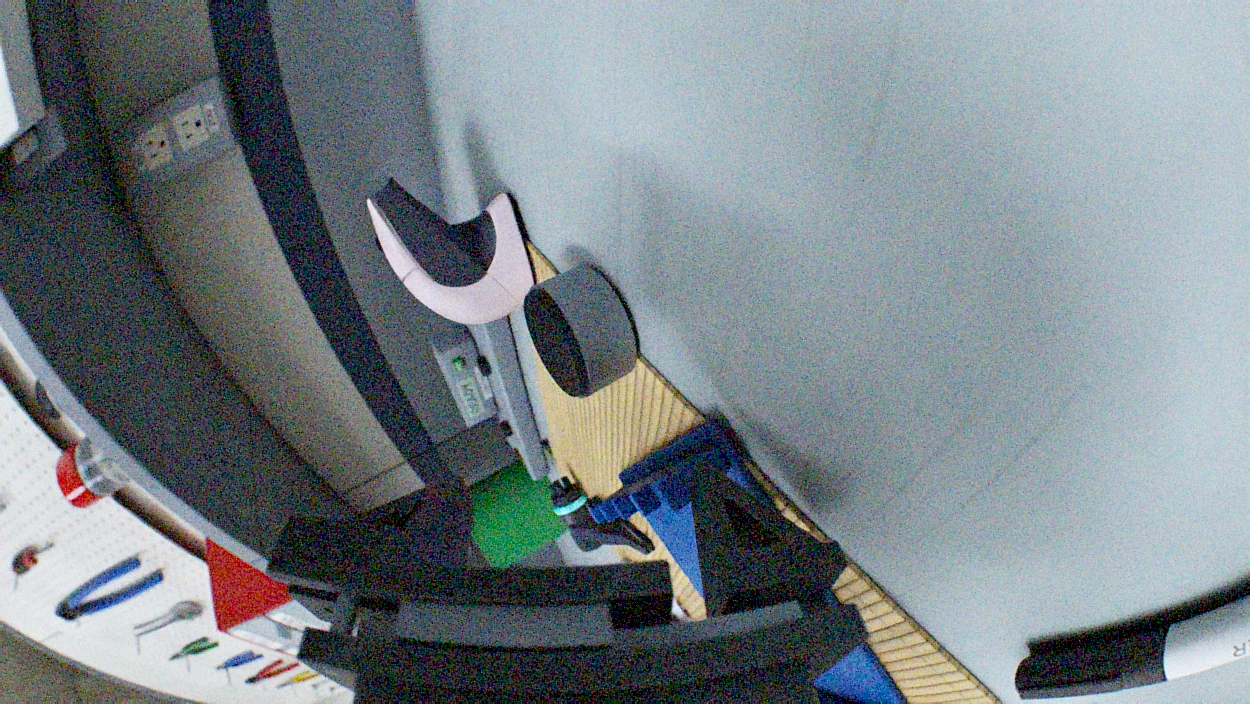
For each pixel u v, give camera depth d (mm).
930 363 84
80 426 104
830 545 95
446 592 63
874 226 84
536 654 55
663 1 100
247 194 299
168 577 341
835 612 59
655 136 129
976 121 56
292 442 473
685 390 181
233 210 295
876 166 77
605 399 257
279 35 239
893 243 81
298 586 65
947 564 94
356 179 377
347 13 271
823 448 124
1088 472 54
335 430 518
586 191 180
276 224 337
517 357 427
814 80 79
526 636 59
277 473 386
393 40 318
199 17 171
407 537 80
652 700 51
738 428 159
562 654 55
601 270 198
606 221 176
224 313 333
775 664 53
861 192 83
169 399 217
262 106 266
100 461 162
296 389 445
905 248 79
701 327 153
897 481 103
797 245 104
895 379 94
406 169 409
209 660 456
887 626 120
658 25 106
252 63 236
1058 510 61
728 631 65
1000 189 57
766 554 95
